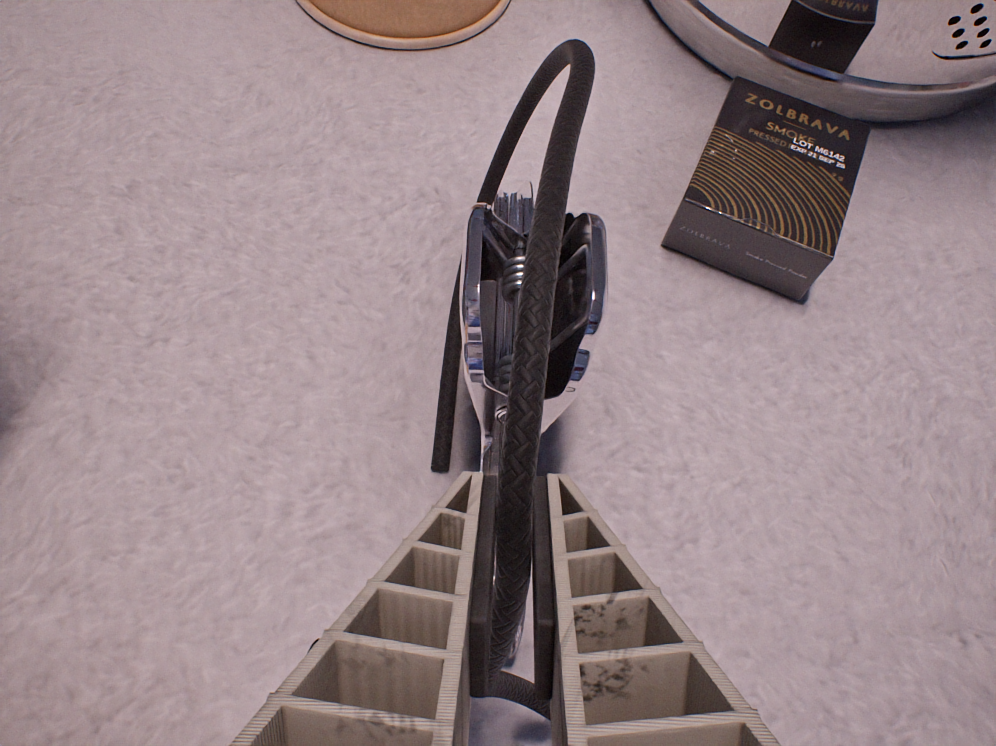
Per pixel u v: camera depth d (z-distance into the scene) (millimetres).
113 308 225
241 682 182
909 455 228
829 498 219
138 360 218
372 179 256
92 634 184
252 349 223
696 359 235
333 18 283
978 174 283
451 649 74
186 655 184
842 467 224
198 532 198
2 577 188
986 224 272
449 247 246
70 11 277
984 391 240
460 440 216
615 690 74
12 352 215
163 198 244
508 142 220
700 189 234
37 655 181
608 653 73
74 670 180
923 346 246
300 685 69
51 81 261
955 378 242
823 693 194
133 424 209
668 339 238
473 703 185
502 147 222
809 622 202
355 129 265
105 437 207
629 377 230
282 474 207
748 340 241
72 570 191
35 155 247
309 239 242
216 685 182
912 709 194
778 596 204
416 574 94
